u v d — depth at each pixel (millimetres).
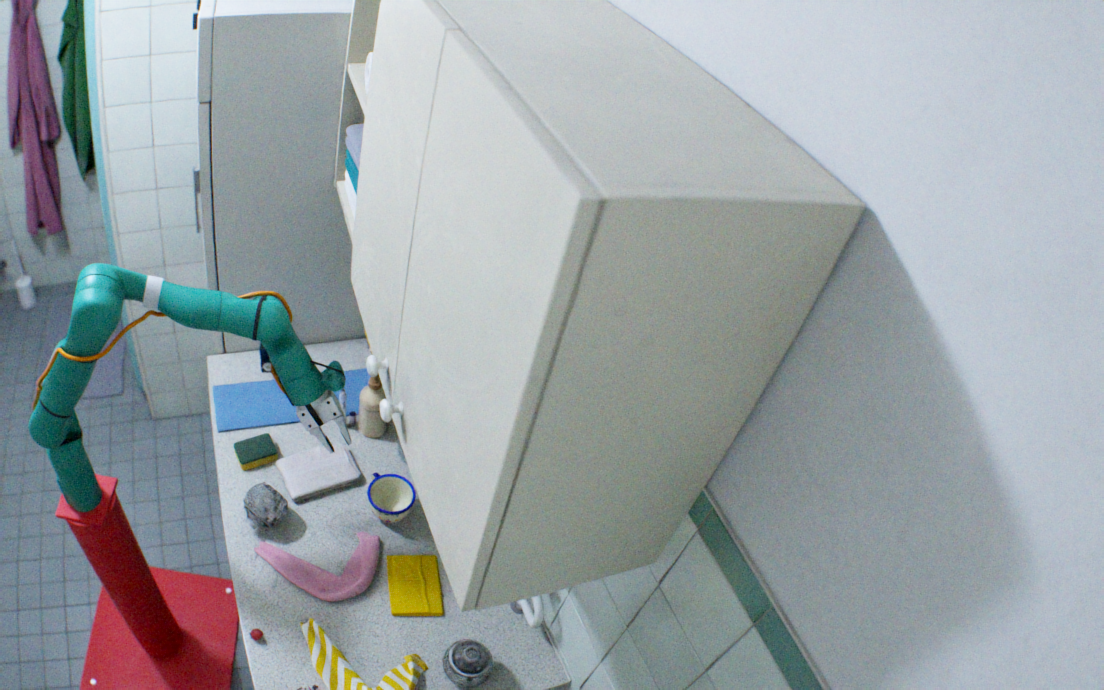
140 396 2599
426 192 795
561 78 637
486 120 609
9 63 1983
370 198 1081
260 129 1367
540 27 755
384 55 940
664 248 539
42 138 2270
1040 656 459
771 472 777
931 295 558
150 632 1731
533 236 546
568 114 573
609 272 534
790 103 678
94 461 2308
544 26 762
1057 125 416
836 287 661
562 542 832
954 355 542
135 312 2171
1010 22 431
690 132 611
